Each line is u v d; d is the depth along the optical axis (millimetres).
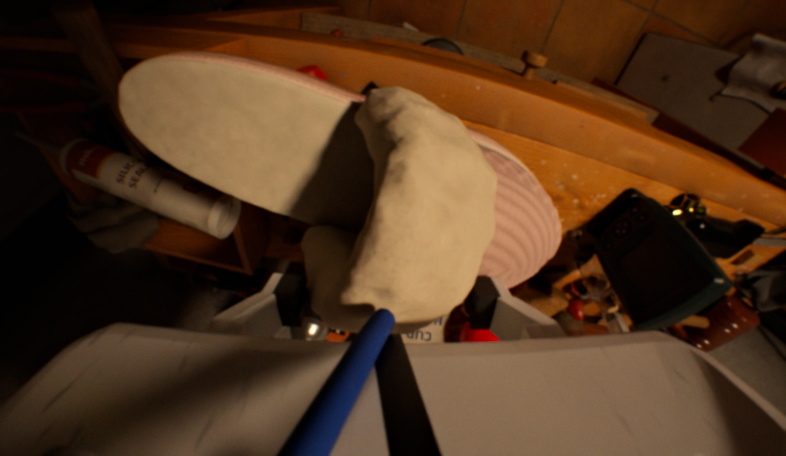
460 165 85
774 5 646
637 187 309
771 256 356
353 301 85
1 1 404
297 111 110
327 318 103
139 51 189
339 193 138
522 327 98
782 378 656
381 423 54
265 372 64
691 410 51
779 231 315
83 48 162
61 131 277
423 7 840
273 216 404
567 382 61
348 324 94
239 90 101
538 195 130
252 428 51
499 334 110
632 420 51
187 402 54
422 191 75
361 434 52
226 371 63
